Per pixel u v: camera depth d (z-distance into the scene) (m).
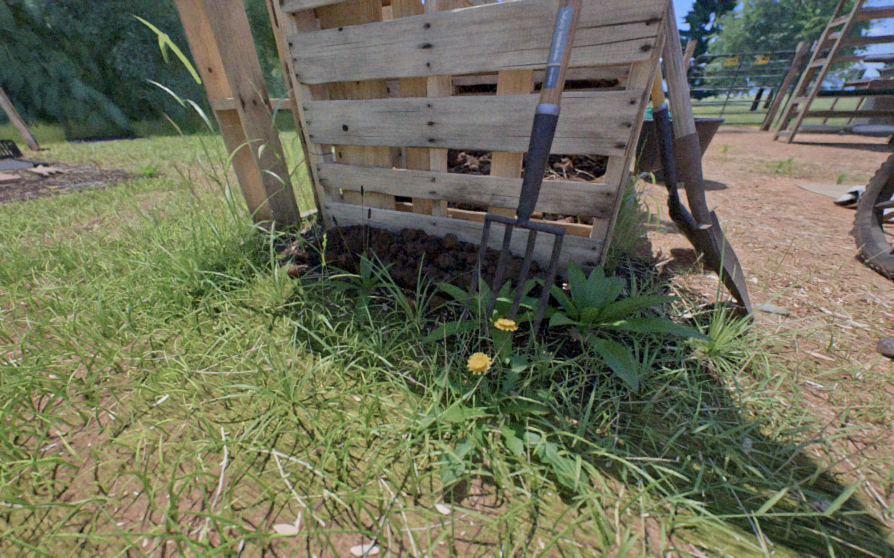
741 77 19.290
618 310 0.647
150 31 7.993
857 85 4.992
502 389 0.566
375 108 0.897
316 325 0.733
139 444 0.466
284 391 0.573
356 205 1.117
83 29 7.170
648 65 0.609
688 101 0.686
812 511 0.378
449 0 0.770
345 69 0.881
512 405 0.527
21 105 6.934
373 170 1.003
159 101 8.546
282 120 9.794
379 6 0.822
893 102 4.624
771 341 0.663
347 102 0.928
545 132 0.554
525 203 0.600
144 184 2.277
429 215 1.001
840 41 3.475
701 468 0.415
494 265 0.860
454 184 0.899
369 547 0.373
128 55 7.233
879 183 0.997
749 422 0.490
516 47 0.679
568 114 0.694
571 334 0.719
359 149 1.036
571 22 0.503
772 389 0.522
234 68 1.055
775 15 17.637
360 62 0.852
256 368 0.637
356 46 0.836
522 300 0.699
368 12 0.838
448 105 0.801
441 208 0.978
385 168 0.990
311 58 0.913
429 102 0.819
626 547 0.359
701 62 46.821
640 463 0.443
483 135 0.798
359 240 1.009
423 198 1.053
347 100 0.929
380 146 0.953
